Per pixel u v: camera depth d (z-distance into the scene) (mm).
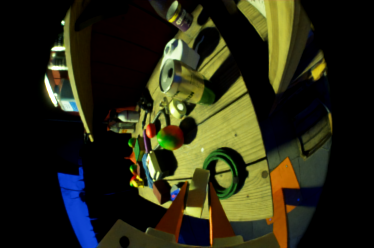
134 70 513
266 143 760
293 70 98
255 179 171
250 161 184
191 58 274
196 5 315
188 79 168
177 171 359
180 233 1616
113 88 543
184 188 115
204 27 281
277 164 658
